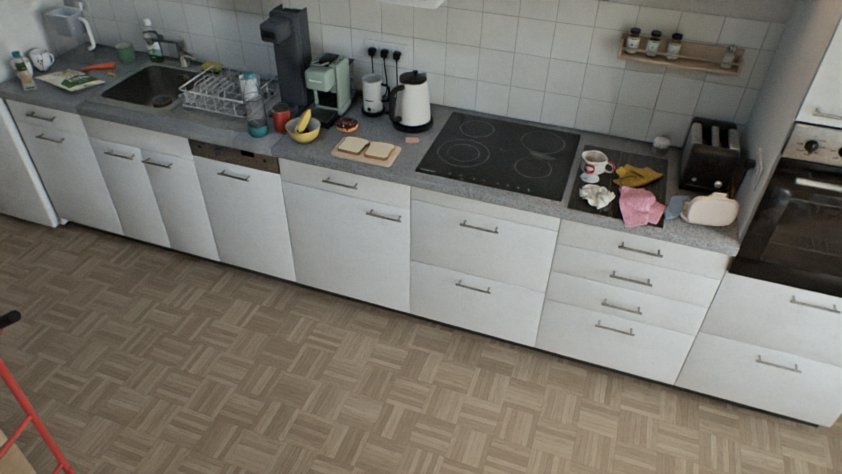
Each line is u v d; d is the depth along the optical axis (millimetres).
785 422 2585
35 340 2878
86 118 2854
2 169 3267
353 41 2786
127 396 2643
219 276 3231
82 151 3010
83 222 3380
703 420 2587
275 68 3023
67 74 2887
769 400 2473
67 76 2874
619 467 2416
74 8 3041
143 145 2832
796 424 2578
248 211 2859
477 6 2497
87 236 3471
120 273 3239
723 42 2266
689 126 2497
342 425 2546
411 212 2520
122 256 3344
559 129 2671
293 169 2600
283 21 2479
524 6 2433
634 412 2614
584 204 2242
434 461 2426
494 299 2658
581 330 2593
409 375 2749
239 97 2882
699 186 2288
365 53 2794
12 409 2586
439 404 2632
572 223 2282
